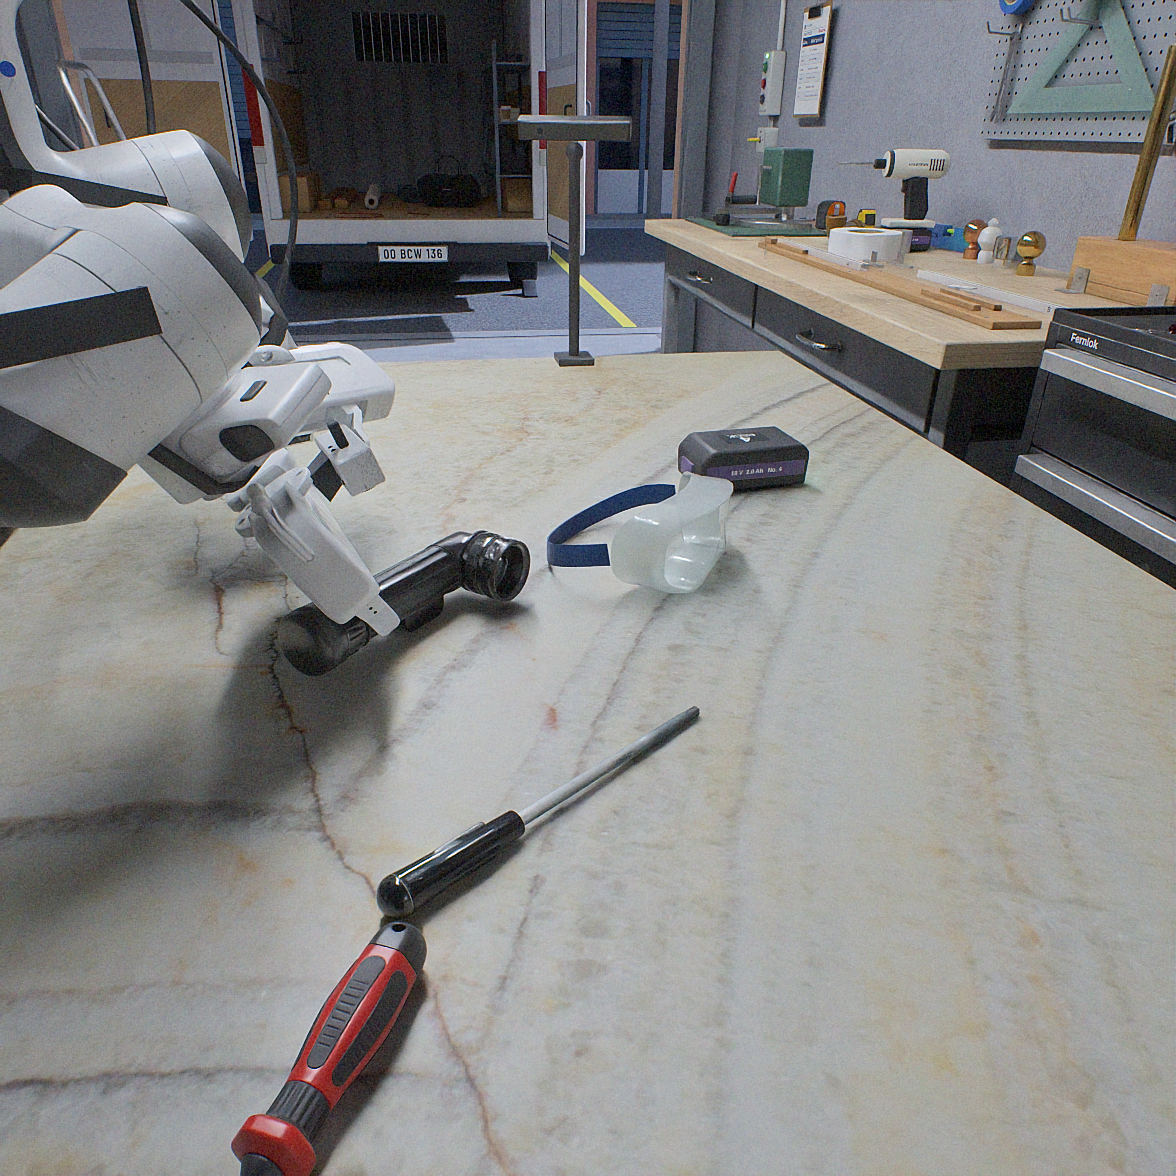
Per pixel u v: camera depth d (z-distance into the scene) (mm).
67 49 3355
